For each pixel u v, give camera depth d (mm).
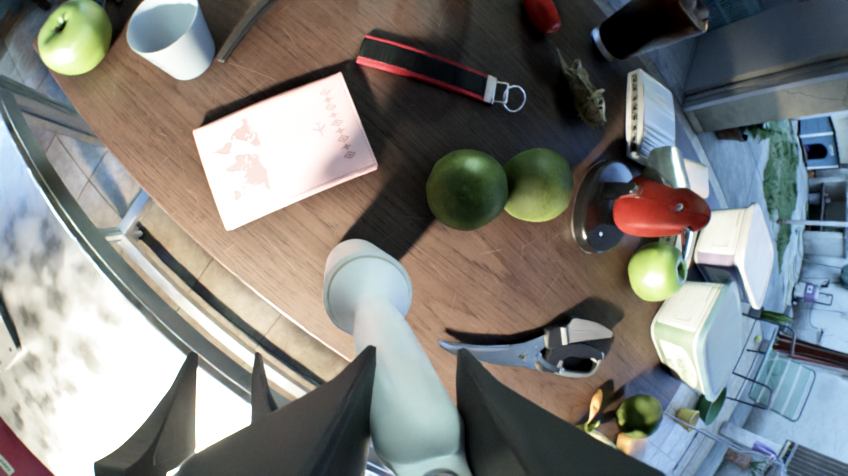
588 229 331
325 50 271
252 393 161
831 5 498
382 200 293
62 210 189
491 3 315
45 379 168
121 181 816
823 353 1423
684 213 231
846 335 1662
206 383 226
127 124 221
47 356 171
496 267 328
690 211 226
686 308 368
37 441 153
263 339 984
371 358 90
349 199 285
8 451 287
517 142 329
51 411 167
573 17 348
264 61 256
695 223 221
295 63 264
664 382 439
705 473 2214
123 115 218
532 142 334
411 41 293
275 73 260
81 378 185
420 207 303
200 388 225
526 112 331
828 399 1516
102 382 194
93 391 190
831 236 2236
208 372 229
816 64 658
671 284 316
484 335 329
